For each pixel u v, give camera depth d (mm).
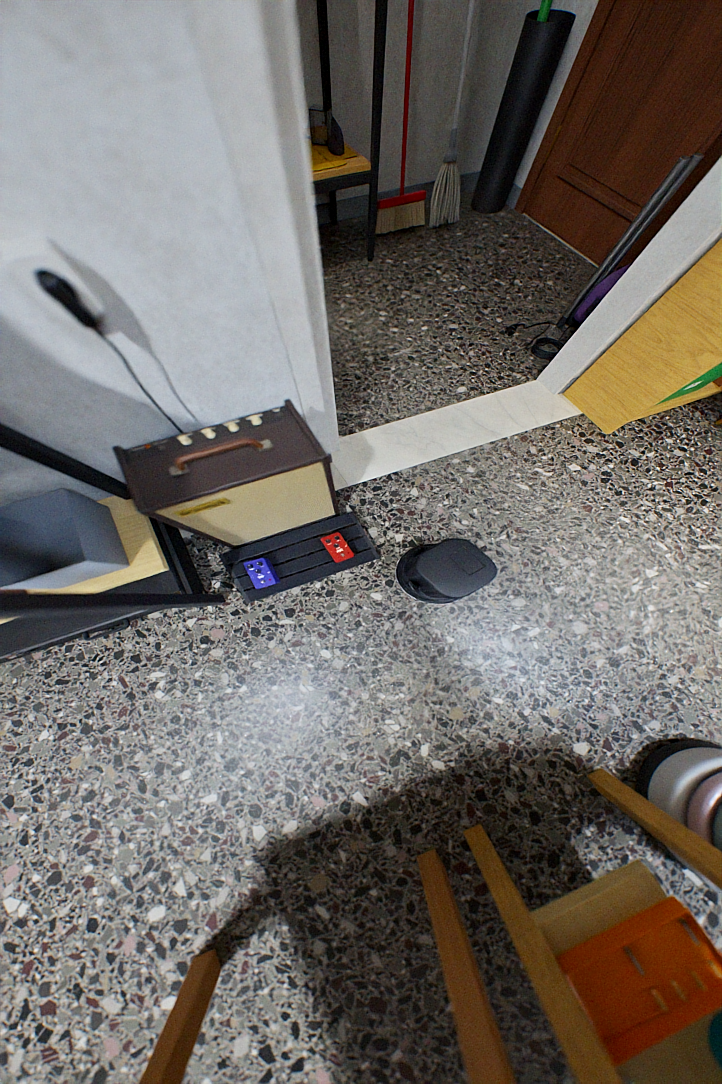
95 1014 557
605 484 919
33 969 577
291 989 565
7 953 585
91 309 343
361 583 824
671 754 654
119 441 579
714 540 855
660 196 775
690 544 852
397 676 744
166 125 256
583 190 1175
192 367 481
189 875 621
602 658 753
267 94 254
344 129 1141
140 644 776
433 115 1185
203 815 655
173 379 490
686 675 739
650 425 992
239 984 568
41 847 639
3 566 539
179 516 537
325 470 553
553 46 979
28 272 297
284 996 562
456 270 1270
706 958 433
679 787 595
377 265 1287
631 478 925
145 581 703
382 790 667
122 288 353
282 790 668
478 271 1267
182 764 687
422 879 575
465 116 1218
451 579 646
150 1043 544
